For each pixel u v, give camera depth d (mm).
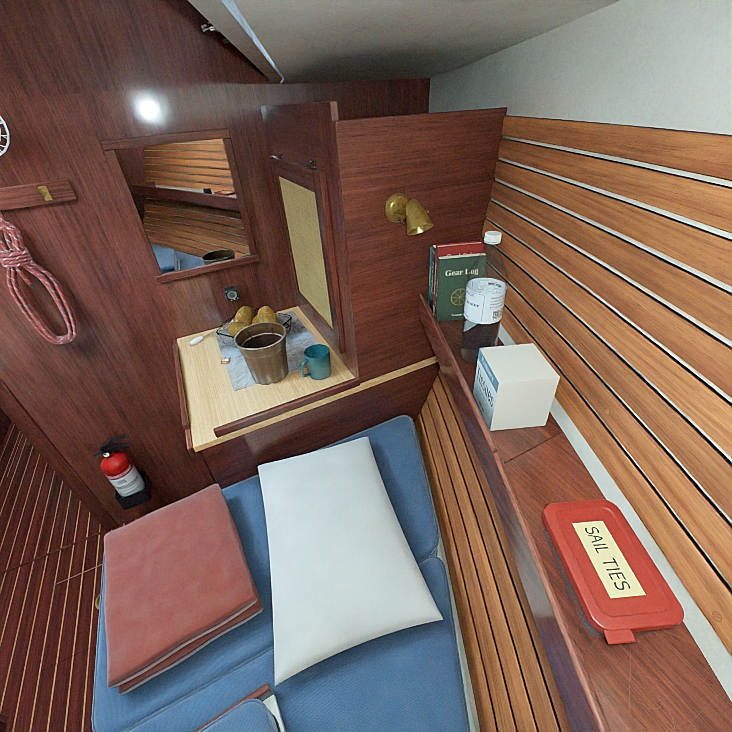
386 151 864
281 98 1255
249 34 622
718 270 445
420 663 760
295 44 693
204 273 1421
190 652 792
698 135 466
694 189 475
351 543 865
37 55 953
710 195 454
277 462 1122
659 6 518
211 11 477
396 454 1209
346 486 1000
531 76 843
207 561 866
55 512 1887
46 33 941
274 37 628
